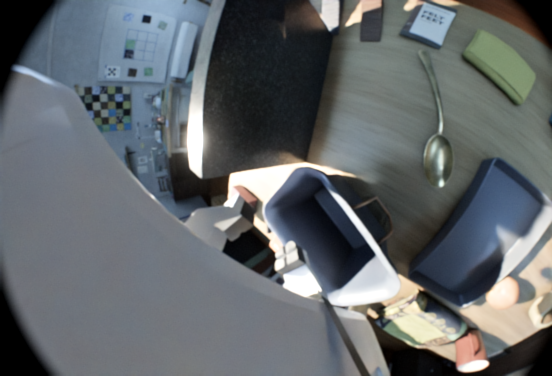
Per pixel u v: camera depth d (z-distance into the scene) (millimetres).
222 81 104
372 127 206
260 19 87
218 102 112
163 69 1158
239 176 488
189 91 851
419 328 162
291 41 131
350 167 250
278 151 217
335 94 227
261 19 88
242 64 108
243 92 127
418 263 172
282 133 206
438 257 163
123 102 978
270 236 459
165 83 1319
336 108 235
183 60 1182
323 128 263
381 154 209
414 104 150
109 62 543
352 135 232
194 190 2246
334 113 240
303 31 133
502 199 77
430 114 139
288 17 104
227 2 56
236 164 164
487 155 90
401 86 153
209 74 91
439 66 100
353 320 54
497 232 84
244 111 140
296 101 198
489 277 82
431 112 137
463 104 97
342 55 190
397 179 201
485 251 99
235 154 157
